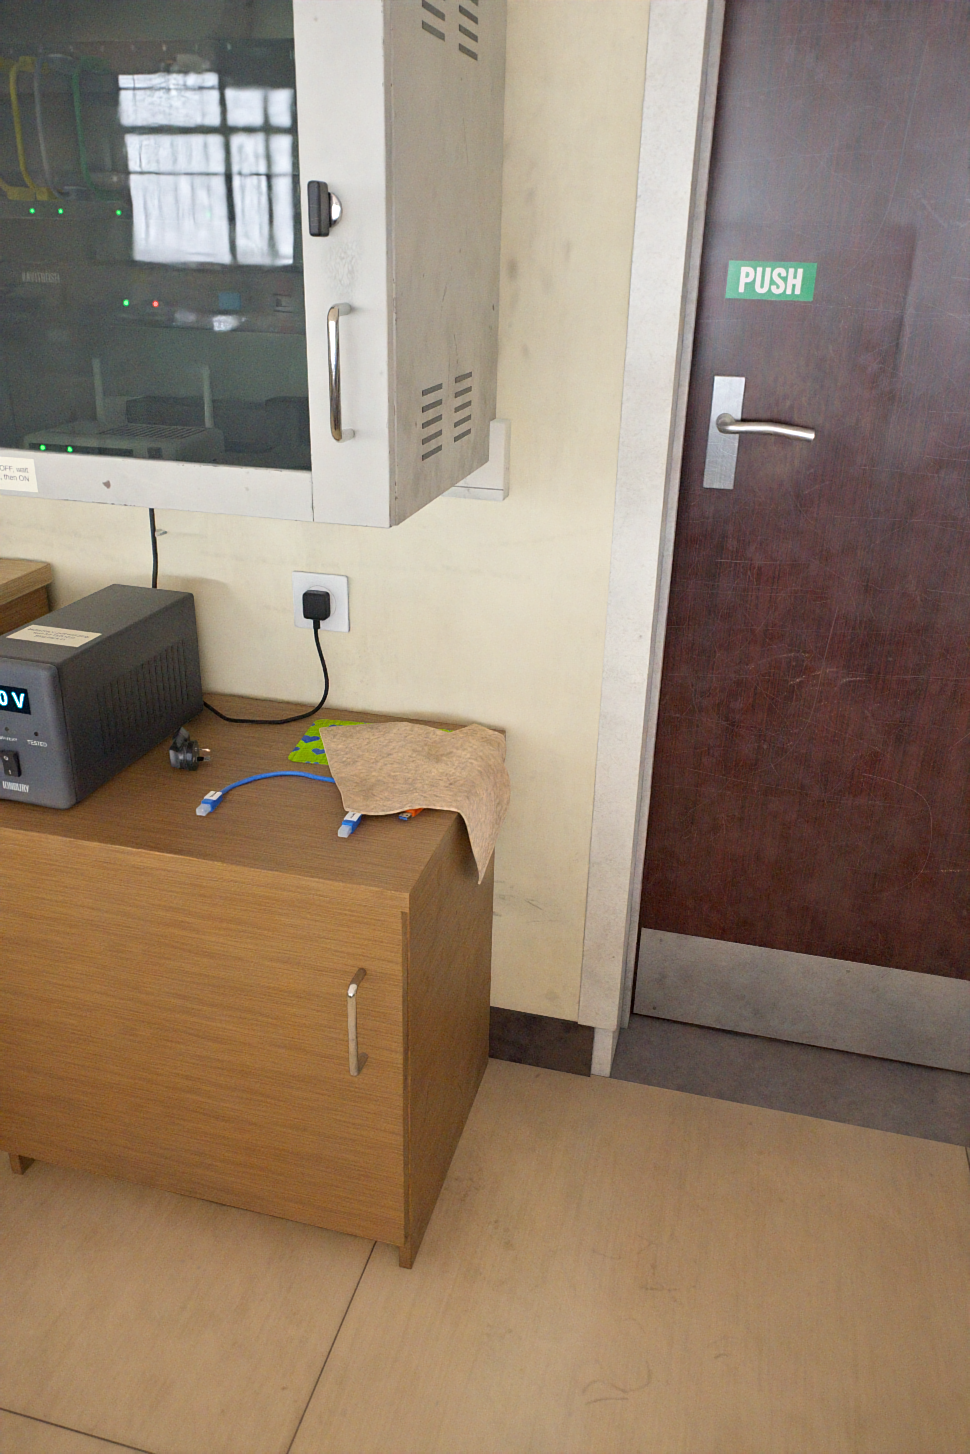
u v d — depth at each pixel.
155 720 1.455
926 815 1.632
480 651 1.538
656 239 1.273
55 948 1.340
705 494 1.533
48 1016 1.389
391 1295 1.398
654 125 1.229
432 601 1.527
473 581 1.500
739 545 1.548
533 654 1.520
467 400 1.261
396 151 0.944
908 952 1.727
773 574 1.552
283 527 1.540
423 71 0.986
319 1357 1.318
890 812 1.645
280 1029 1.298
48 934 1.333
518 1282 1.419
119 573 1.636
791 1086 1.763
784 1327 1.369
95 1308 1.371
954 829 1.630
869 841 1.671
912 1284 1.430
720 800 1.707
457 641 1.541
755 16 1.303
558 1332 1.356
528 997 1.750
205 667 1.662
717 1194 1.559
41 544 1.651
